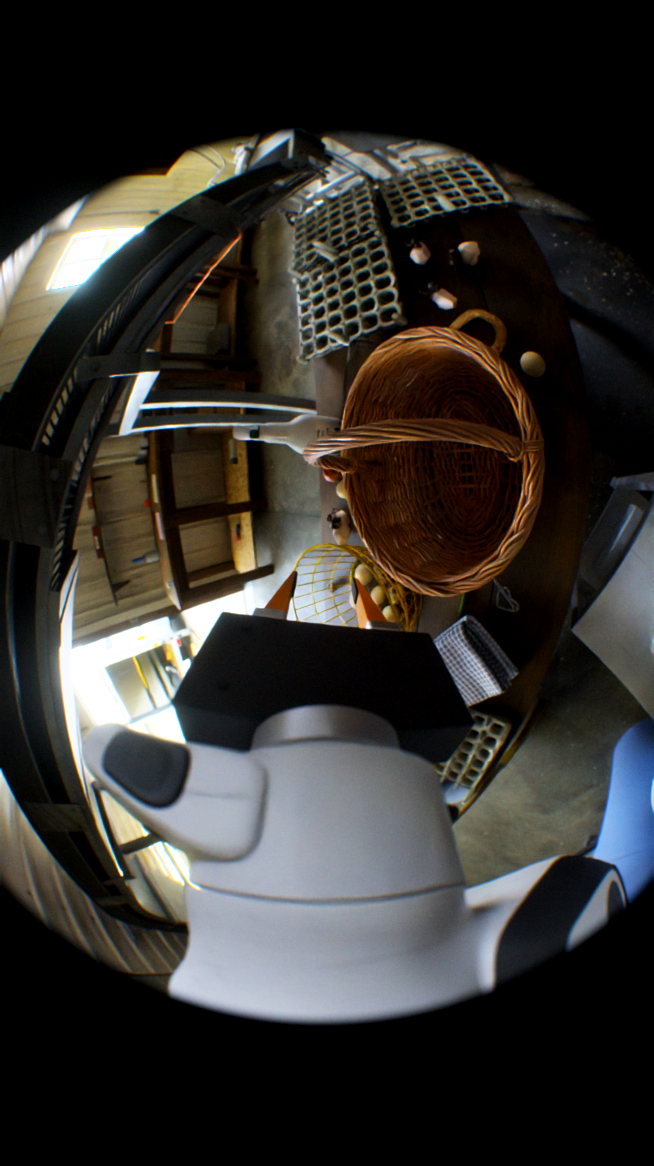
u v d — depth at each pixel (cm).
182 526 230.3
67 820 27.0
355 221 29.5
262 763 6.6
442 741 11.2
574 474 31.6
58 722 30.4
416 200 17.9
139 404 43.1
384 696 12.4
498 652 48.7
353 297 46.9
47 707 28.5
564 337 22.4
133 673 681.0
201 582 255.4
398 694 12.6
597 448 64.6
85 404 25.8
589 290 29.7
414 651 16.0
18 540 23.2
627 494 50.1
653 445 43.7
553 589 39.5
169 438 161.0
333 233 35.0
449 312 34.9
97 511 166.9
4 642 22.6
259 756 6.9
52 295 59.4
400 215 23.5
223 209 18.9
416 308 38.9
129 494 189.4
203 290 153.9
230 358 174.8
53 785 51.7
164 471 167.2
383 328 42.8
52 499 26.2
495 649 48.5
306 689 12.3
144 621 235.1
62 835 24.7
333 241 36.1
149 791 5.2
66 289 65.9
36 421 20.7
